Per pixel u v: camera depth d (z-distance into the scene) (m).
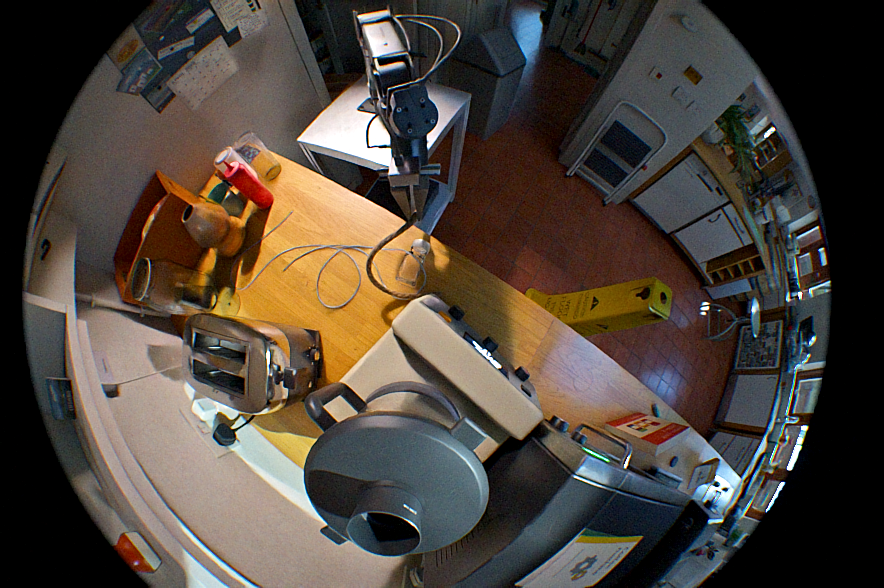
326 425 0.232
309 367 0.458
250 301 0.536
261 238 0.563
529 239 1.497
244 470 0.341
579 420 0.482
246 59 0.402
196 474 0.233
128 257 0.402
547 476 0.260
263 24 0.322
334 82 1.403
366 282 0.540
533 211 1.529
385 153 0.675
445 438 0.205
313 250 0.554
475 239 1.500
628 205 1.549
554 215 1.525
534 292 1.379
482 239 1.498
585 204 1.543
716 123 0.503
